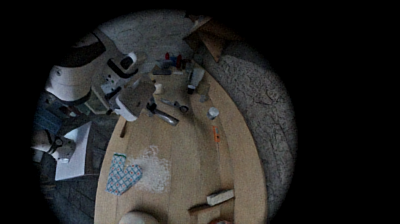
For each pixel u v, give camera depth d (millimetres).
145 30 465
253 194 133
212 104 454
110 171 260
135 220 155
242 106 244
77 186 845
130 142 322
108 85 868
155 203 220
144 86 200
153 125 362
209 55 407
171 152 305
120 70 107
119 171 262
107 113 119
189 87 441
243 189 180
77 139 329
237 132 257
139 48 717
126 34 478
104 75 111
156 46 702
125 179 250
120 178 248
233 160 268
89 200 776
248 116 218
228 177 251
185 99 461
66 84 56
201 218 188
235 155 260
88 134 346
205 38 208
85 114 1690
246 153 203
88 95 129
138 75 1024
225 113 336
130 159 289
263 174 124
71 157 276
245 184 178
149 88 217
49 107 967
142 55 99
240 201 173
